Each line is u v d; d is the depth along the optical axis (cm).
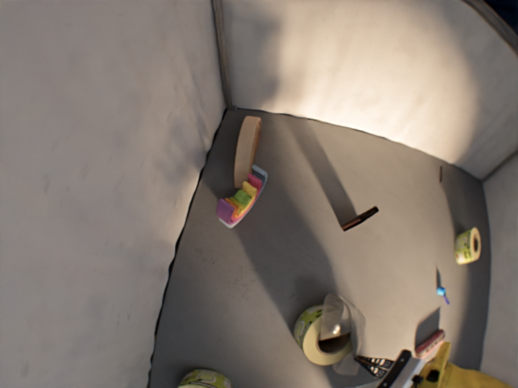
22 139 8.3
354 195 56.4
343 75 50.3
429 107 45.4
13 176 7.8
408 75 39.9
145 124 28.8
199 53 40.3
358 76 48.5
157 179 36.6
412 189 56.5
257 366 35.0
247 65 55.8
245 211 52.1
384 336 34.8
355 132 68.5
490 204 44.1
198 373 31.6
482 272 31.9
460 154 53.3
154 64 26.3
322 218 53.5
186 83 38.9
